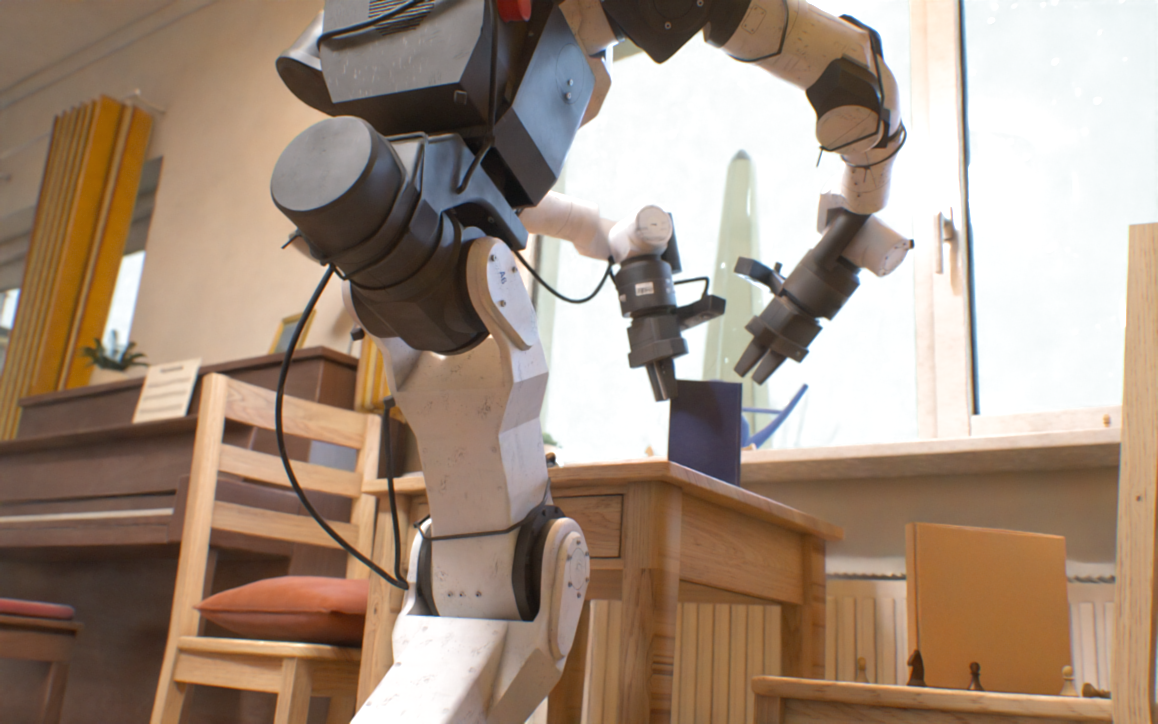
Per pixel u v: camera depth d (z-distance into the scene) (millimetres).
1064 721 1071
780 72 1238
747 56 1228
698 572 1418
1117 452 1628
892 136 1314
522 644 1114
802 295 1490
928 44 2239
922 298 2111
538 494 1218
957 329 2028
